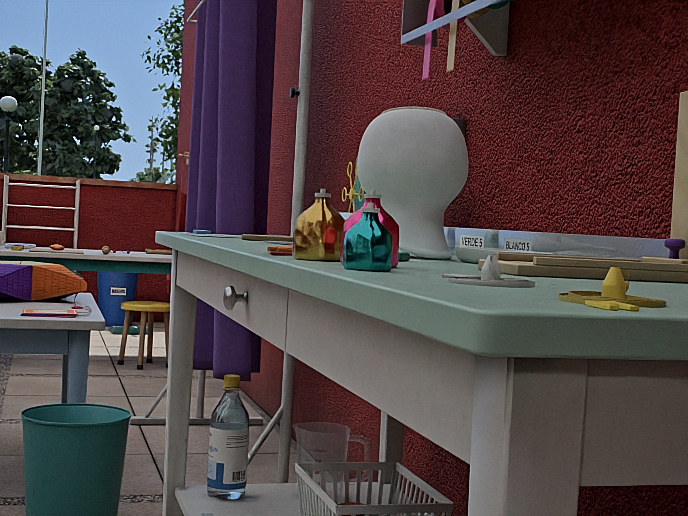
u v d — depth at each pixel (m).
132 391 4.578
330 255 1.136
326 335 1.047
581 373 0.637
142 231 7.404
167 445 2.256
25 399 4.251
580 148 1.832
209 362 3.527
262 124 3.476
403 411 0.817
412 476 2.000
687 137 1.167
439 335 0.639
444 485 2.367
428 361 0.770
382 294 0.750
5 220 7.102
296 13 4.029
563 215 1.881
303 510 2.006
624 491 1.646
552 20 1.957
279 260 1.099
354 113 3.201
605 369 0.648
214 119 3.501
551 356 0.593
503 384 0.631
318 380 3.468
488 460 0.648
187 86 7.147
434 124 1.414
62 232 7.255
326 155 3.500
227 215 3.325
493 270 0.840
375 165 1.419
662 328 0.611
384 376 0.866
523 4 2.081
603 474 0.652
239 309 1.508
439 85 2.511
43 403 4.187
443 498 1.845
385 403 0.860
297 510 2.138
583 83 1.832
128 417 2.491
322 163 3.546
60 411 2.609
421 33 2.022
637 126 1.658
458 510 2.283
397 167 1.401
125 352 5.807
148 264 5.292
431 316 0.654
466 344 0.598
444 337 0.631
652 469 0.661
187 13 7.330
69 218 7.263
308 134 3.755
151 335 5.449
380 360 0.878
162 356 5.731
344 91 3.321
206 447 3.565
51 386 4.589
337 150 3.369
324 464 2.051
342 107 3.335
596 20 1.798
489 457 0.647
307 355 1.117
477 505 0.662
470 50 2.334
